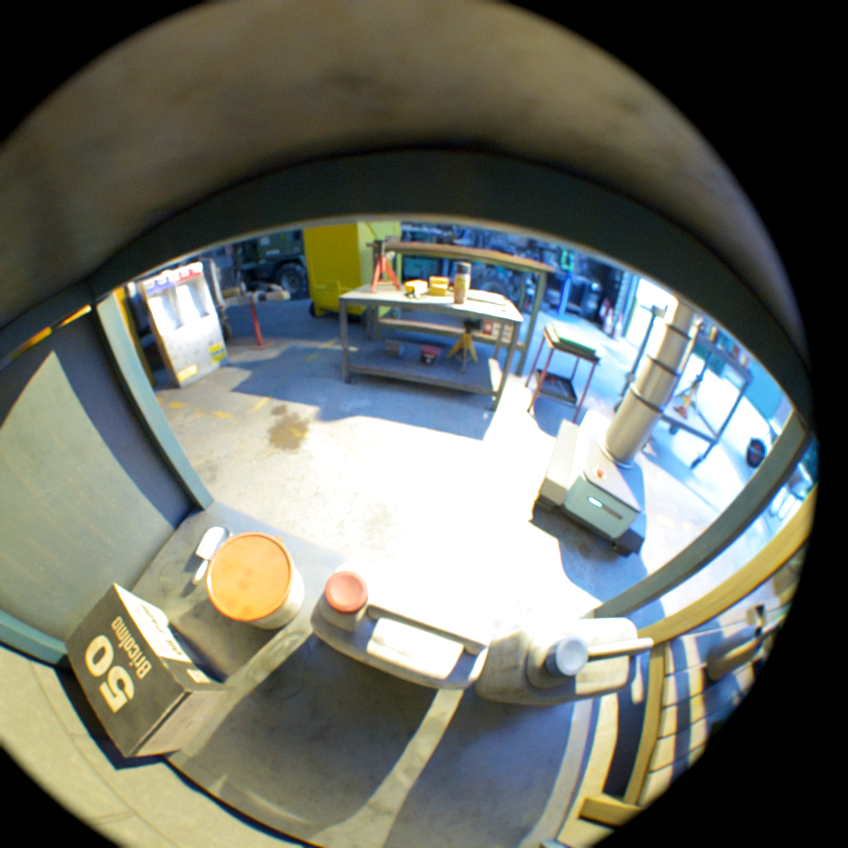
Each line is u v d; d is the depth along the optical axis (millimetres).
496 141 59
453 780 188
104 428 392
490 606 448
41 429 254
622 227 64
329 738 277
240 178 113
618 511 579
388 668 258
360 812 152
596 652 176
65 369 282
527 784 135
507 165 75
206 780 167
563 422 1025
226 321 1964
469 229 3278
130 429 455
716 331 407
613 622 226
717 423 1189
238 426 1305
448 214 108
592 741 150
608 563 626
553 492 774
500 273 2596
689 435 1079
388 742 268
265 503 943
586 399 1423
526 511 851
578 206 71
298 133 66
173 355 1540
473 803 136
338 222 149
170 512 601
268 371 1768
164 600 457
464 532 818
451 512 882
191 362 1681
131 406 447
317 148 86
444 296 1224
